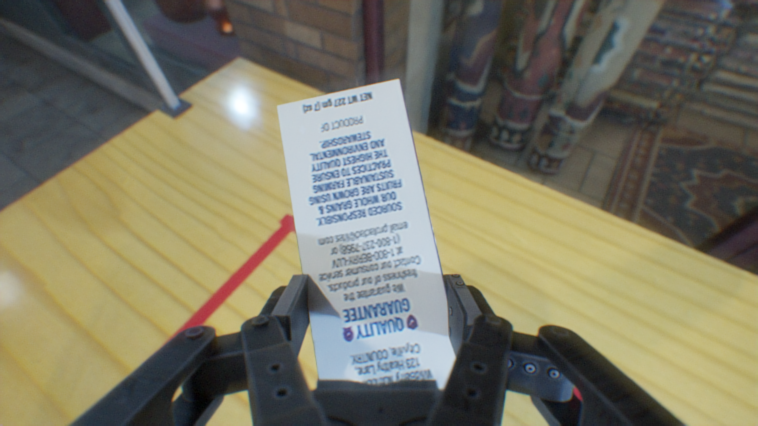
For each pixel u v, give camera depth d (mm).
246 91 949
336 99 164
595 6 1529
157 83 838
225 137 847
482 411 72
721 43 1410
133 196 748
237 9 1088
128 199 744
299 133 163
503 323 113
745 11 1306
